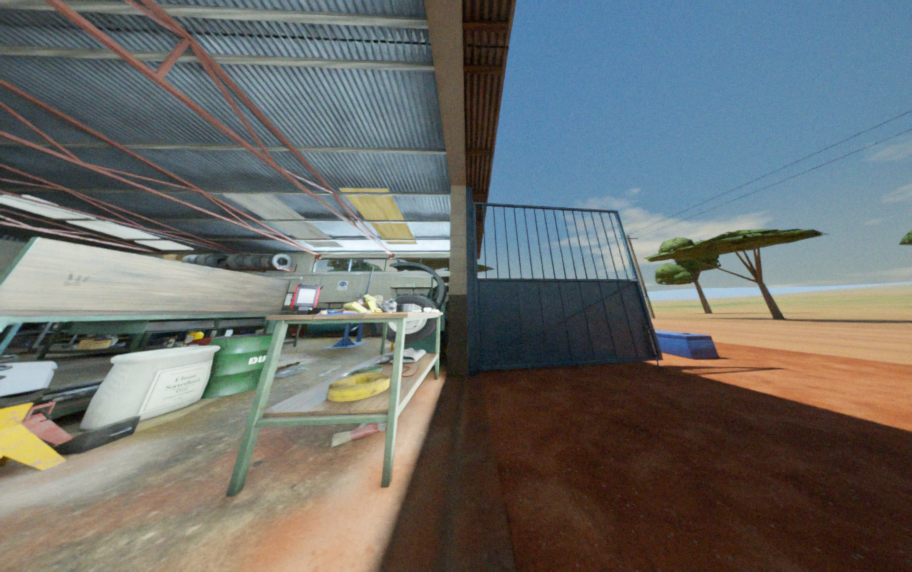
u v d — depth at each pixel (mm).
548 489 673
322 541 526
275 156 2997
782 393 1391
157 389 1186
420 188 3702
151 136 2673
